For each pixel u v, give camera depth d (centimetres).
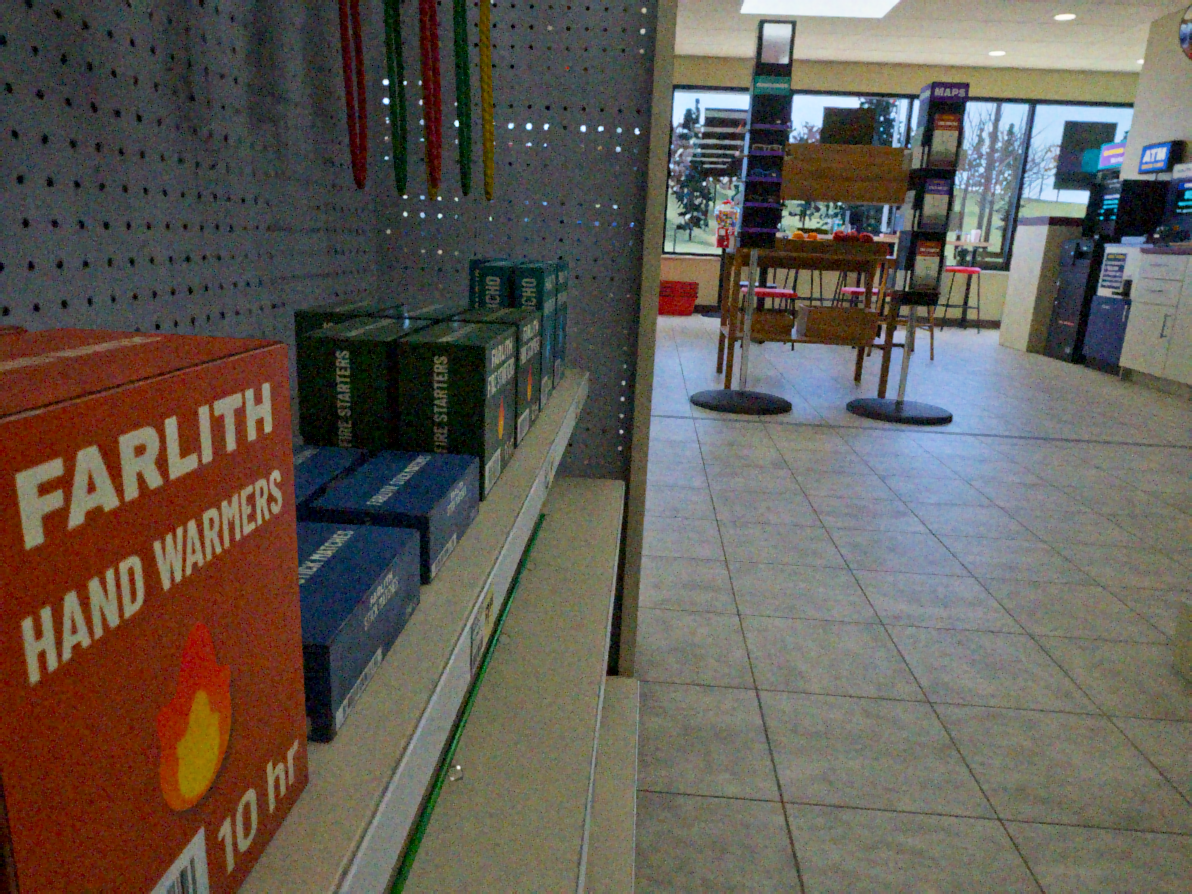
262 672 23.9
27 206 50.2
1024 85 858.4
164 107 63.5
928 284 393.2
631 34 112.1
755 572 208.5
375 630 34.6
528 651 70.1
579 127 115.5
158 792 19.0
